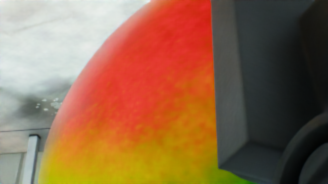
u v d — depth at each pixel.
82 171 0.099
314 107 0.059
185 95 0.093
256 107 0.055
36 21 1.860
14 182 2.535
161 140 0.092
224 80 0.062
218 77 0.064
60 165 0.104
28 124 2.423
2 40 1.946
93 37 1.925
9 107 2.310
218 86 0.063
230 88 0.060
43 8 1.807
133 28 0.112
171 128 0.092
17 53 2.006
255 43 0.065
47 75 2.117
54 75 2.116
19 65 2.066
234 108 0.057
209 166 0.089
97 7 1.799
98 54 0.117
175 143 0.091
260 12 0.071
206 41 0.097
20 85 2.175
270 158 0.053
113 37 0.117
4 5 1.797
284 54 0.065
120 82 0.102
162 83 0.096
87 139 0.100
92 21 1.856
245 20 0.068
